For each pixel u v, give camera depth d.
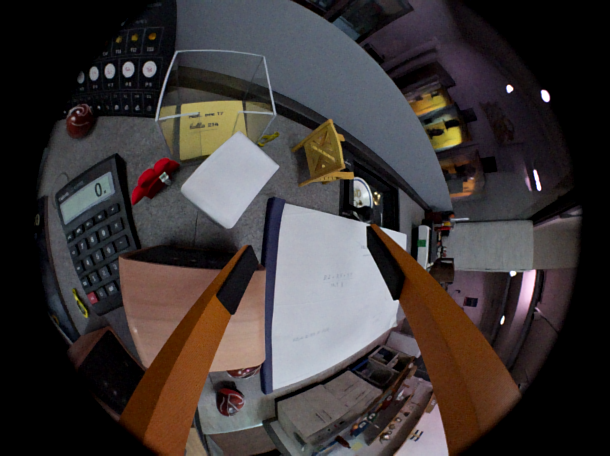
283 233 0.201
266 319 0.178
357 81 0.146
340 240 0.263
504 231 0.546
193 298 0.063
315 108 0.214
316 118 0.220
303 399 1.060
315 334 0.225
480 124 1.011
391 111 0.188
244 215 0.178
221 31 0.059
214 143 0.141
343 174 0.196
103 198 0.060
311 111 0.215
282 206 0.195
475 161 1.161
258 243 0.188
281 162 0.210
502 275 1.862
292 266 0.207
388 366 1.632
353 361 1.889
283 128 0.212
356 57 0.107
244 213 0.179
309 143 0.186
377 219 0.454
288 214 0.207
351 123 0.241
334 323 0.252
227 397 0.103
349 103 0.193
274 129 0.203
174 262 0.071
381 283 0.351
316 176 0.187
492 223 0.650
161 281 0.053
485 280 2.338
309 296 0.221
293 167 0.221
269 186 0.199
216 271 0.072
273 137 0.193
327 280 0.243
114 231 0.071
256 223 0.187
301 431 0.583
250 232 0.182
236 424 0.683
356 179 0.370
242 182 0.093
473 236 0.799
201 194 0.078
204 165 0.078
